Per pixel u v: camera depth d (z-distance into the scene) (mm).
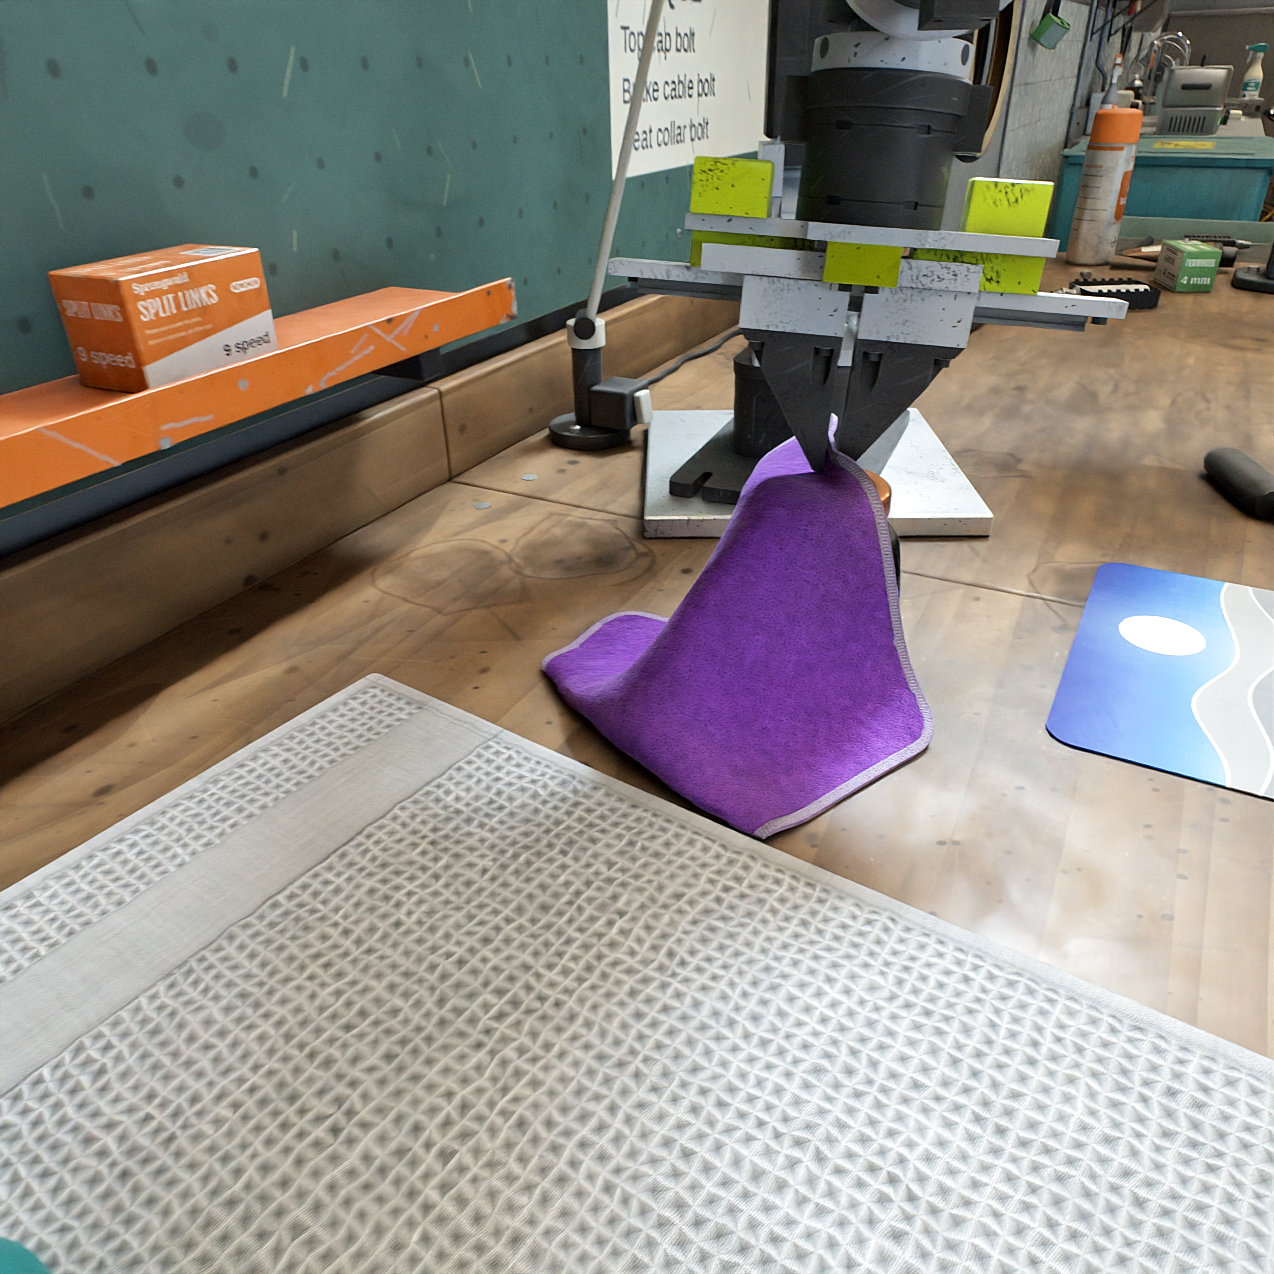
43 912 357
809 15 544
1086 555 600
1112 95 3349
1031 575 579
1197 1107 282
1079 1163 269
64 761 440
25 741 454
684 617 416
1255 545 608
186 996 323
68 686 494
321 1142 278
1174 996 319
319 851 382
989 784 414
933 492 651
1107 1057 297
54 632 479
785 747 418
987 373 948
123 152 460
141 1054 304
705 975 327
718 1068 296
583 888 362
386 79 593
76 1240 256
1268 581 566
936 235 365
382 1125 283
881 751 426
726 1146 275
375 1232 257
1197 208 2615
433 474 710
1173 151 2669
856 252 363
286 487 589
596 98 793
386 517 672
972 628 527
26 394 436
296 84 537
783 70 556
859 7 311
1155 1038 302
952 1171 268
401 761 431
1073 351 1011
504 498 698
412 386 712
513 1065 299
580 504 686
